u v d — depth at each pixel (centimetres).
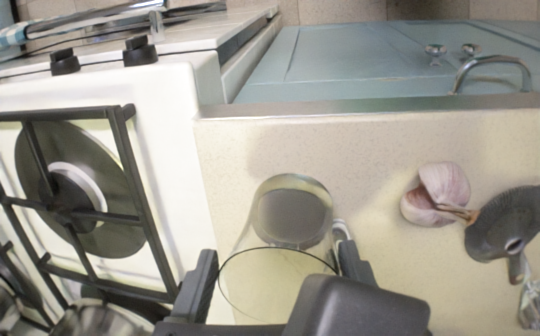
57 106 33.9
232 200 29.3
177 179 33.5
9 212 40.1
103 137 33.8
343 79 42.1
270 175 27.3
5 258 47.5
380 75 41.6
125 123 29.4
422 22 84.4
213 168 28.4
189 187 33.5
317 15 106.4
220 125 26.7
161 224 36.8
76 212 34.8
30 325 60.6
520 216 22.0
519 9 85.9
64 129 34.7
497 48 51.7
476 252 24.6
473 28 73.5
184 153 32.0
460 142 22.2
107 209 38.1
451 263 26.6
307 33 87.0
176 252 38.1
